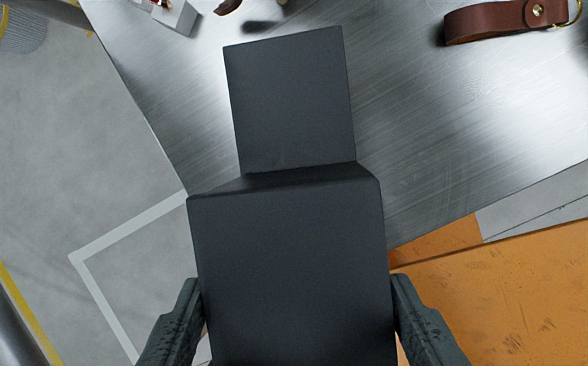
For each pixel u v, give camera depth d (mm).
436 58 314
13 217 1362
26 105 1284
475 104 315
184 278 1281
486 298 486
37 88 1267
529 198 1056
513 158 316
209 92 352
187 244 1259
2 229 1379
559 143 308
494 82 310
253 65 225
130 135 1235
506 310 484
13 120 1301
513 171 317
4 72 1279
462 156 322
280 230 138
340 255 137
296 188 135
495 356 496
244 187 148
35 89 1269
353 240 135
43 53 1244
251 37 338
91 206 1300
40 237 1356
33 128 1293
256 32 336
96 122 1249
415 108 323
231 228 141
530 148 312
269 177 189
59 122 1272
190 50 349
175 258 1275
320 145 227
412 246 1118
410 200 336
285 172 208
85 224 1315
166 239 1270
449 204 330
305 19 327
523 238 467
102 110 1238
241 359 149
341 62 217
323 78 220
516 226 1072
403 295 144
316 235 137
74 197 1306
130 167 1252
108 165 1265
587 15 291
